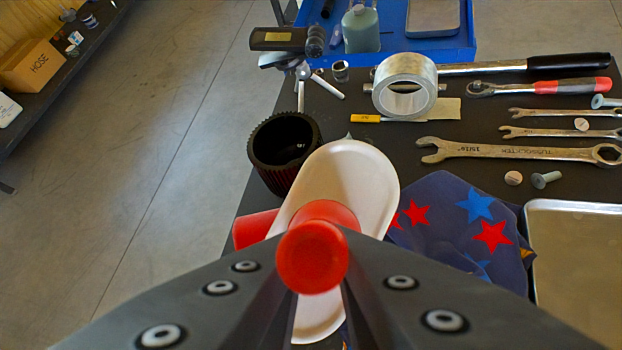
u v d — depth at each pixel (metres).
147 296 0.051
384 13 0.927
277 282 0.066
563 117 0.512
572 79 0.518
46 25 2.856
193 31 2.760
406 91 0.619
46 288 1.681
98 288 1.607
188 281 0.057
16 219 2.019
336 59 0.801
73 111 2.531
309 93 0.680
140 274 1.593
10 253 1.875
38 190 2.119
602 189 0.440
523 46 1.798
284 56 0.537
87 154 2.200
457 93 0.588
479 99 0.569
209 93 2.243
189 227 1.675
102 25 2.735
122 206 1.865
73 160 2.201
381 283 0.054
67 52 2.501
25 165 2.300
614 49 1.644
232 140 1.942
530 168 0.480
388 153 0.553
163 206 1.792
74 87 2.728
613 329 0.357
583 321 0.366
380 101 0.556
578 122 0.486
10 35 2.611
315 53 0.514
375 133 0.583
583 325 0.365
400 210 0.470
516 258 0.387
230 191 1.738
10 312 1.654
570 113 0.507
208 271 0.062
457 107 0.566
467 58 0.718
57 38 2.770
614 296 0.372
